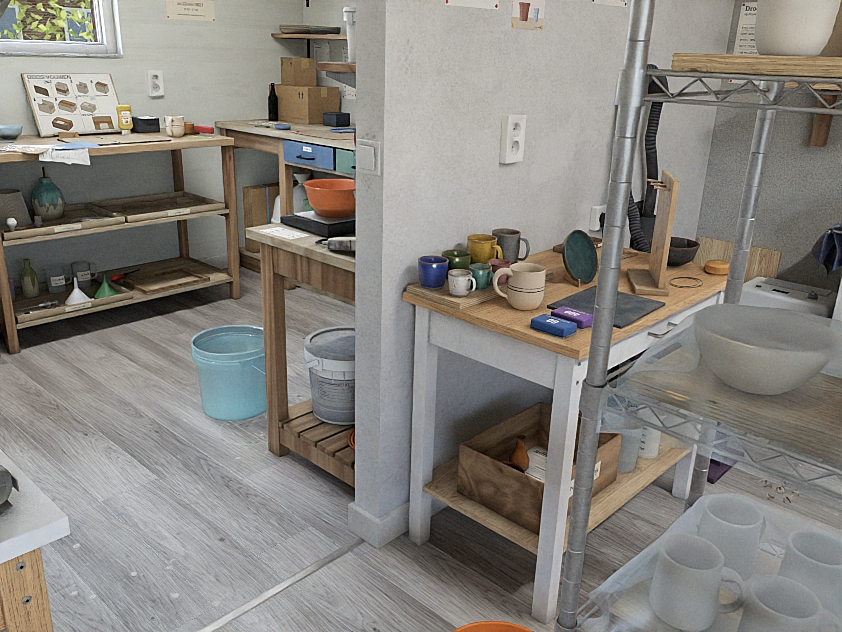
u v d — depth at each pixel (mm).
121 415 2848
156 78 4098
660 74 805
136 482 2424
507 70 2037
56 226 3366
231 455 2597
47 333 3605
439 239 2010
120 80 3968
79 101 3773
